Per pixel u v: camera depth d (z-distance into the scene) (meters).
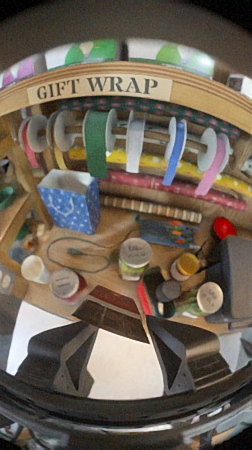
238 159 0.198
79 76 0.115
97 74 0.112
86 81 0.121
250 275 0.338
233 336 0.376
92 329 0.096
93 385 0.309
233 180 0.417
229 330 0.375
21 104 0.145
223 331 0.378
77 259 0.549
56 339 0.059
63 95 0.139
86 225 0.554
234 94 0.086
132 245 0.400
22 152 0.539
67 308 0.446
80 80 0.120
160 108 0.303
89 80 0.120
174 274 0.472
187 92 0.112
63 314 0.433
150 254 0.385
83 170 0.541
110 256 0.559
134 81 0.116
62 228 0.624
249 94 0.081
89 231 0.583
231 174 0.438
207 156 0.215
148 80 0.112
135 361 0.369
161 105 0.296
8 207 0.629
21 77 0.126
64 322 0.441
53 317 0.448
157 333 0.087
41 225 1.015
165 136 0.220
